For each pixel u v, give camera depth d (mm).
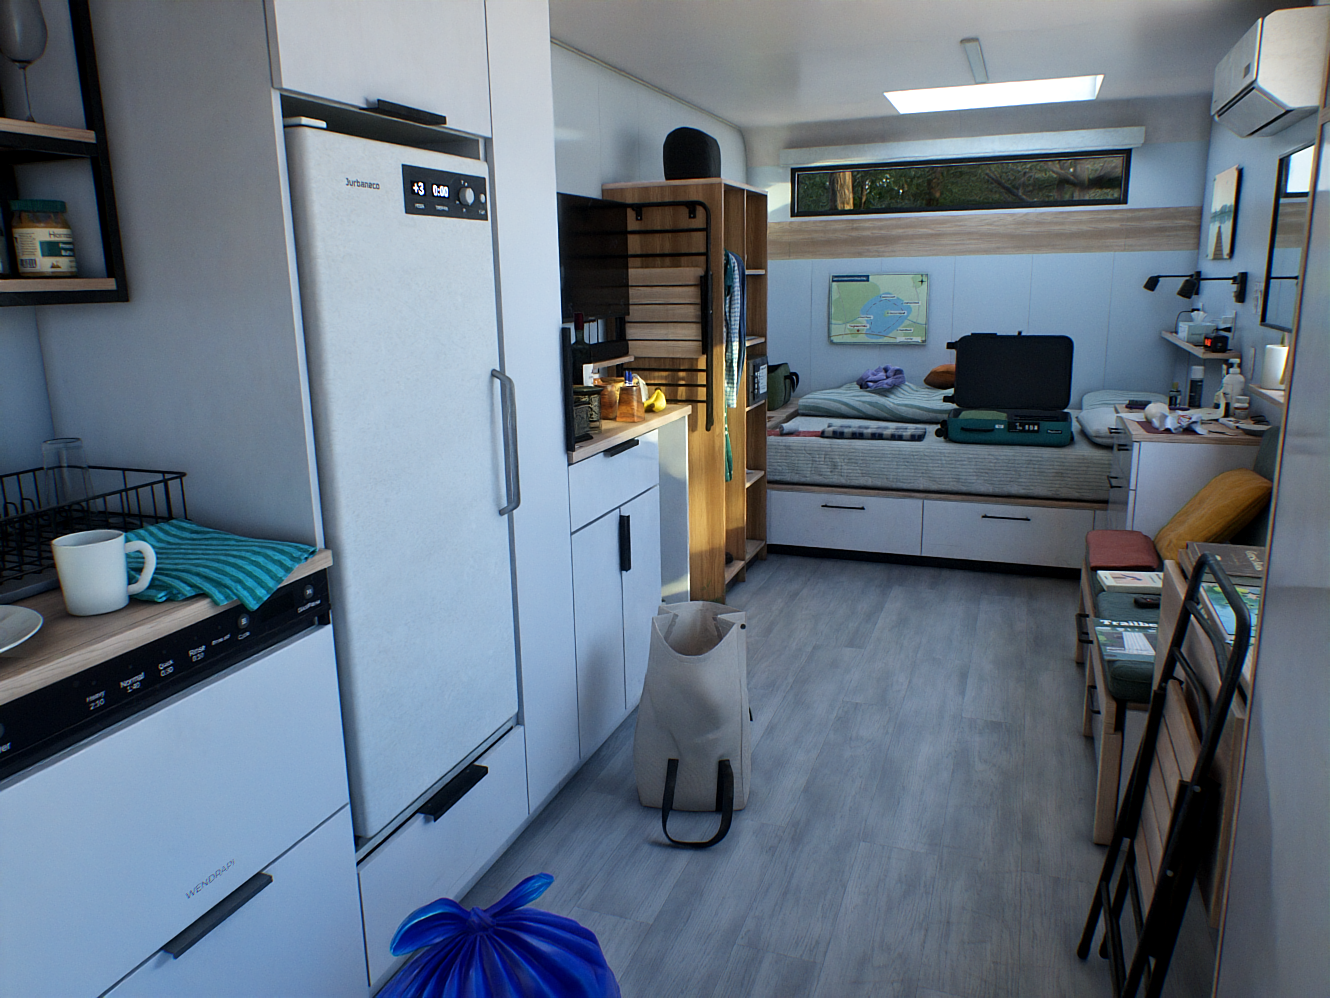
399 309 1682
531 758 2271
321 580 1546
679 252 3750
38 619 1177
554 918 1474
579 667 2495
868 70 3985
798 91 4419
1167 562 2067
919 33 3377
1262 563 1897
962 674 3277
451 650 1904
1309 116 3048
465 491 1917
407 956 1952
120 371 1632
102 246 1587
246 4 1395
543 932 1431
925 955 1938
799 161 5490
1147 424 3376
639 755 2475
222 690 1365
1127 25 3320
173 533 1499
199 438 1601
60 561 1232
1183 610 1714
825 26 3256
